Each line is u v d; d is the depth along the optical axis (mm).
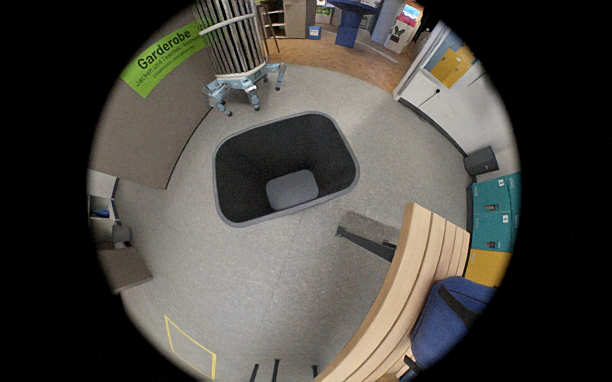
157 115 342
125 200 536
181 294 424
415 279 134
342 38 1119
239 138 283
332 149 338
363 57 1153
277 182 626
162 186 554
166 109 385
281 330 430
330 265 543
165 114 395
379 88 897
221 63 389
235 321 425
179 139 595
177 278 455
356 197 624
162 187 555
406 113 828
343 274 531
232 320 425
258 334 409
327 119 290
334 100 791
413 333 86
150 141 365
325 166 435
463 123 509
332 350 378
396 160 688
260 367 292
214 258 524
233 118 736
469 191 619
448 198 640
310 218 595
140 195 571
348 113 762
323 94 806
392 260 167
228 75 481
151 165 423
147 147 357
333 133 299
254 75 540
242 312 450
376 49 1468
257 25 500
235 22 178
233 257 534
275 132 317
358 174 250
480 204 437
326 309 478
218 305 446
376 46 1599
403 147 719
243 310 455
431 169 693
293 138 372
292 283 516
